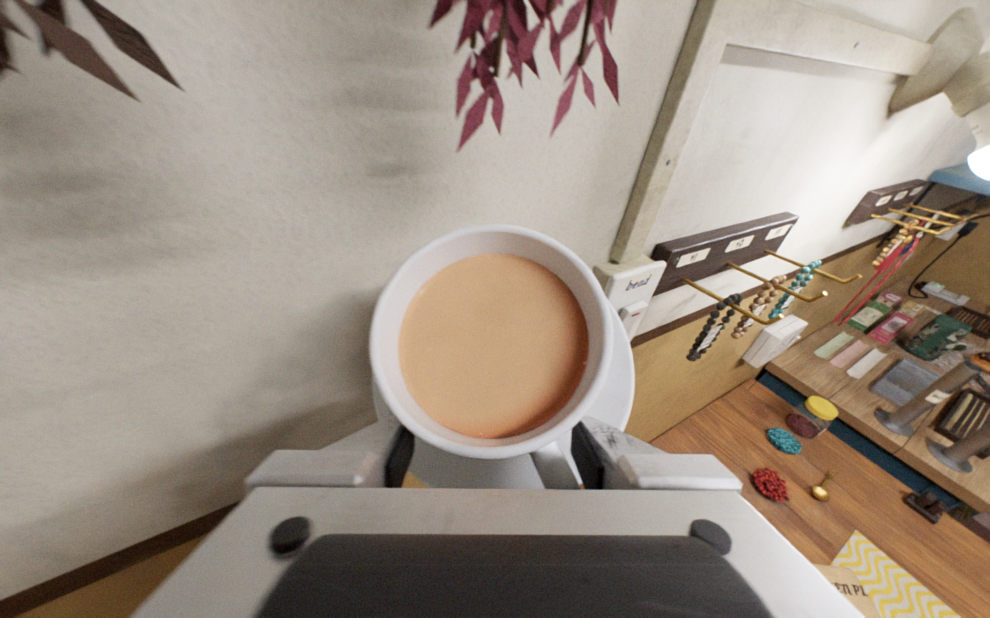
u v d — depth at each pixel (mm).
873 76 339
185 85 112
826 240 583
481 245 129
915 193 633
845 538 669
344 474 77
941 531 698
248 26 112
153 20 101
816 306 878
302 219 153
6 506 160
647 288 300
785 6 210
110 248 126
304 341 189
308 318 182
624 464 84
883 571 629
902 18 305
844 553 646
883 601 592
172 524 216
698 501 67
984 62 344
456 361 122
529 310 126
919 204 795
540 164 200
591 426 117
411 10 130
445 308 129
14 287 119
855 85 331
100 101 105
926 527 701
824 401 825
